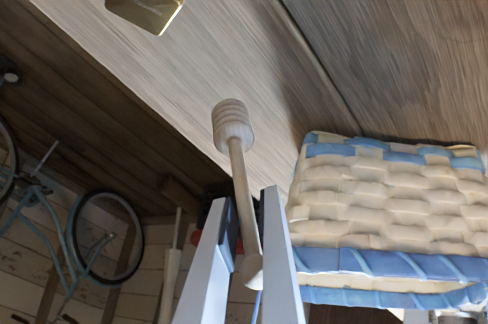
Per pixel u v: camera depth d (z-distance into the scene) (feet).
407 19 0.765
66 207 9.811
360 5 0.761
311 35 0.851
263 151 1.285
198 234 8.018
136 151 7.816
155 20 0.818
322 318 8.050
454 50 0.805
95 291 10.159
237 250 8.225
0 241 8.282
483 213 0.897
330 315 7.996
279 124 1.147
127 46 0.972
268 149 1.270
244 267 0.482
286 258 0.396
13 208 8.642
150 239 10.852
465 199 0.927
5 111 7.365
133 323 9.719
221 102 0.734
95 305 10.087
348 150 1.011
